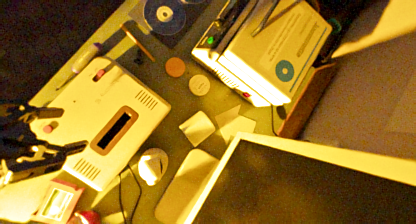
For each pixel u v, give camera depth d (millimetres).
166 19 455
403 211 113
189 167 443
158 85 449
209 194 359
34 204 376
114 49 427
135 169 427
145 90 376
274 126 525
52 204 369
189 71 470
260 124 514
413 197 113
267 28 356
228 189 308
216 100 485
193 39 476
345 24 607
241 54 339
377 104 350
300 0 378
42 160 220
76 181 397
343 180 154
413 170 119
